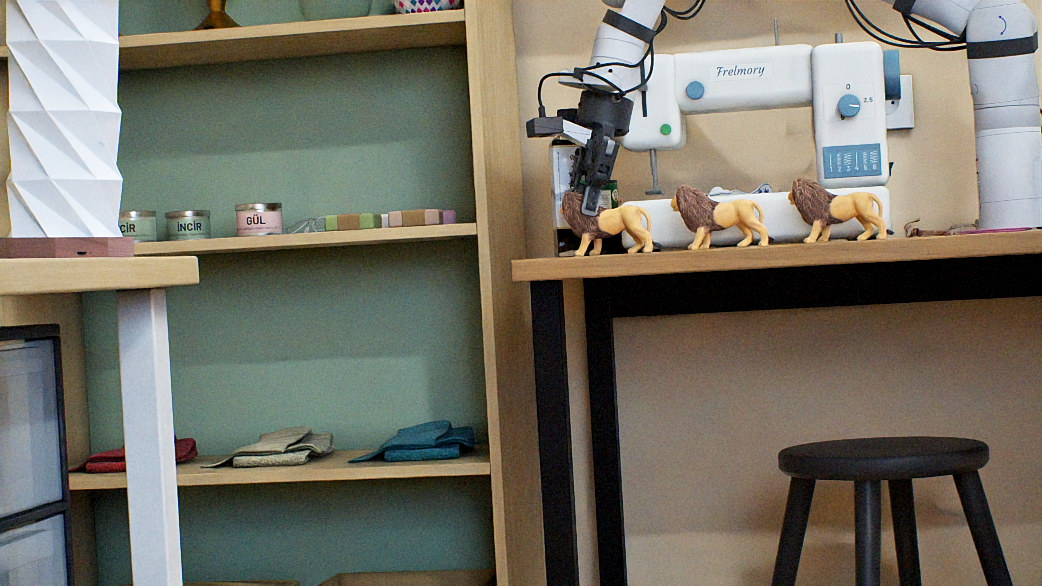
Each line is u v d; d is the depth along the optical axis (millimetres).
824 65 2802
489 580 3142
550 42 3300
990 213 2818
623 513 3240
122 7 3402
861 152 2793
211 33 3049
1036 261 3090
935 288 3119
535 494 3252
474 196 3300
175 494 2037
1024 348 3174
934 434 3202
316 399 3355
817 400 3234
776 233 2799
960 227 3043
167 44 3064
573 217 2740
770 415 3248
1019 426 3178
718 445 3264
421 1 3106
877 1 3204
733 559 3264
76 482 3104
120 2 3402
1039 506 3175
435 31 3089
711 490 3268
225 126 3374
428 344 3319
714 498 3267
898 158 3203
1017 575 3183
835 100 2799
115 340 3417
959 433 3195
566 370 2737
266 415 3371
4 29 3178
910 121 3187
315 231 3227
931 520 3206
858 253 2606
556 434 2713
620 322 3289
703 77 2847
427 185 3313
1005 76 2798
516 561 3057
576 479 3307
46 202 1869
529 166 3310
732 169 3251
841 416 3228
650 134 2857
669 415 3278
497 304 3016
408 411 3327
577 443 3306
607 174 2713
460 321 3308
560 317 2711
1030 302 3171
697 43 3257
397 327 3328
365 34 3077
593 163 2744
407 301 3324
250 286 3372
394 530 3336
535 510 3244
